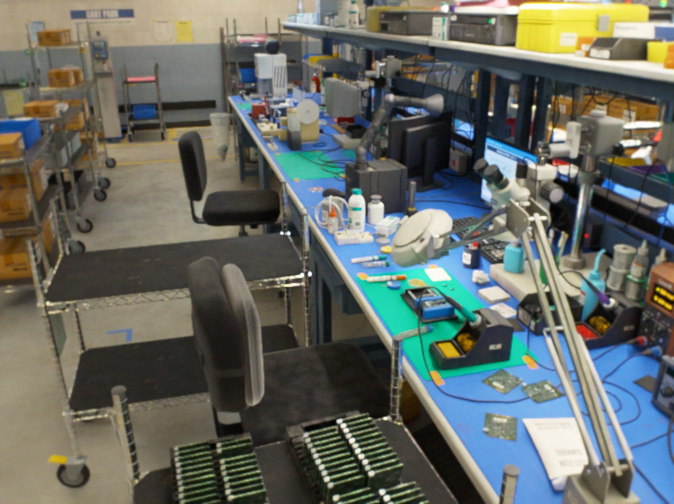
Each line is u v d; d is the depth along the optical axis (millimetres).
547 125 1604
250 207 3470
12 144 3200
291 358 1957
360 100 3573
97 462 2356
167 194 5780
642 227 1999
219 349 1439
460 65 2727
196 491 1047
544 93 2396
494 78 8178
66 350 3140
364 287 1834
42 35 5352
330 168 3185
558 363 999
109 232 4808
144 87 8657
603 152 1661
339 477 1087
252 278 2098
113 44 8335
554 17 1634
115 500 2170
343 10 3784
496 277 1850
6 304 3634
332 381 1839
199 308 1459
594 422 969
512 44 1957
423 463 1240
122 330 3337
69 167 4563
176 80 8734
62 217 5166
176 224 4974
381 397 1756
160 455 2396
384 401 1737
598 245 2087
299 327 3363
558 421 1220
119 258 2272
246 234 3431
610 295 1537
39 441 2469
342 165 3252
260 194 3713
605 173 2154
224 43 8259
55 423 2579
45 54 8158
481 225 1277
